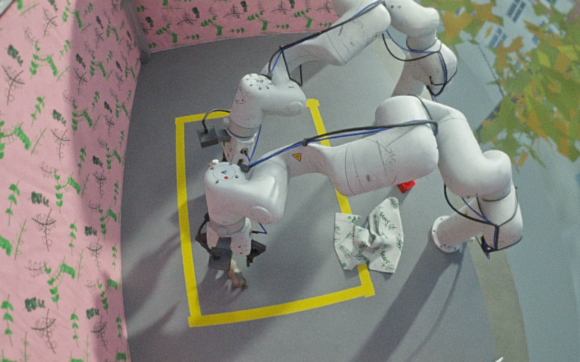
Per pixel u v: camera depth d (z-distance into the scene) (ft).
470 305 2.366
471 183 1.254
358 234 2.654
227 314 2.272
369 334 2.245
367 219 2.780
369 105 3.506
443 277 2.514
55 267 1.372
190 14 3.456
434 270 2.549
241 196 1.522
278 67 2.060
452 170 1.342
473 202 2.134
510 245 1.658
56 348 1.071
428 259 2.603
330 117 3.363
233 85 3.528
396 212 2.790
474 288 2.454
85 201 1.962
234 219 1.729
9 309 0.800
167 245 2.523
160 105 3.321
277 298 2.375
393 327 2.277
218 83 3.535
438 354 2.133
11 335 0.724
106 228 2.255
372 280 2.491
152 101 3.349
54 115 1.591
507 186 1.456
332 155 1.405
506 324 4.710
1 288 0.794
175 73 3.606
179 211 2.695
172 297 2.296
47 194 1.445
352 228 2.719
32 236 1.204
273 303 2.351
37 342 0.921
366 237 2.610
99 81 2.373
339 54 1.787
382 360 2.124
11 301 0.842
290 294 2.399
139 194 2.745
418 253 2.631
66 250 1.554
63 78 1.699
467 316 2.311
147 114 3.246
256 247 2.074
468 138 1.360
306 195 2.866
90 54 2.146
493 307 4.936
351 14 1.684
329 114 3.384
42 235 1.311
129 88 3.228
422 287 2.465
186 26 3.618
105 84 2.517
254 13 3.705
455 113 1.464
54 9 1.405
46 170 1.463
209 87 3.495
